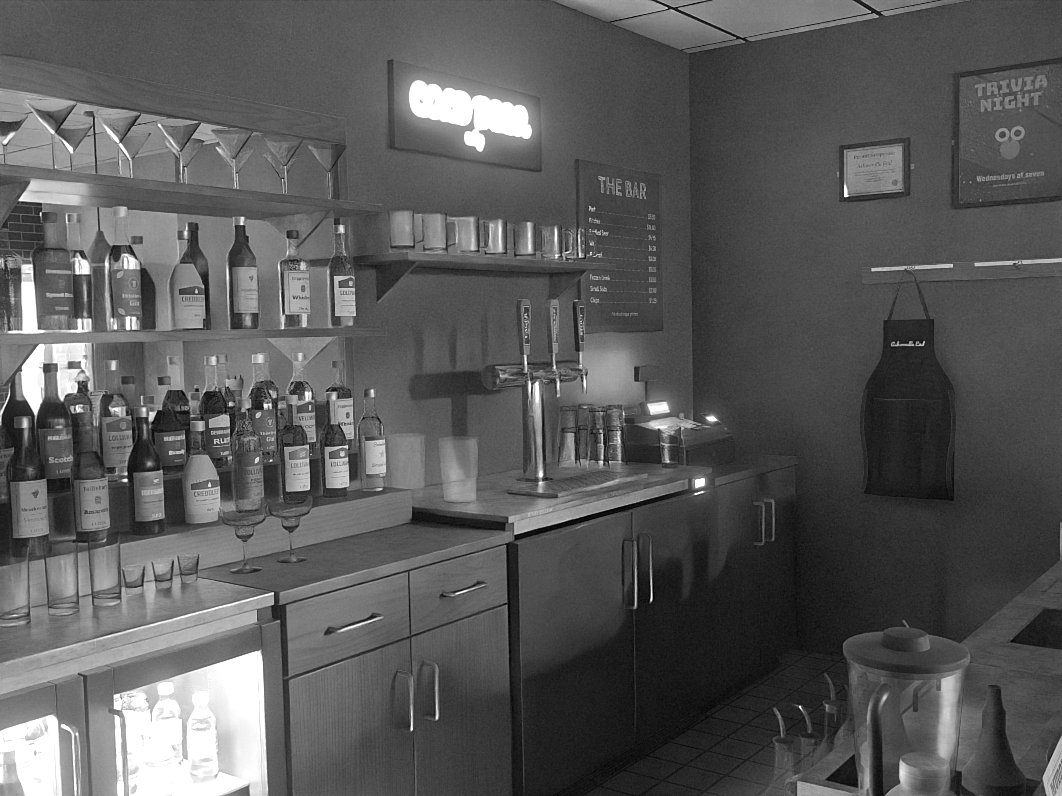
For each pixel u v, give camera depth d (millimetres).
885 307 4669
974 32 4382
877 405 4645
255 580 2543
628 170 4702
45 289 2488
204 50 2997
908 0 4369
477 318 3953
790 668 4747
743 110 4996
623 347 4744
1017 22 4285
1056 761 778
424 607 2811
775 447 5013
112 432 2655
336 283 3212
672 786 3560
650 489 3741
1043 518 4351
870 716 1337
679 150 5093
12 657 1970
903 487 4603
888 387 4612
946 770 1063
